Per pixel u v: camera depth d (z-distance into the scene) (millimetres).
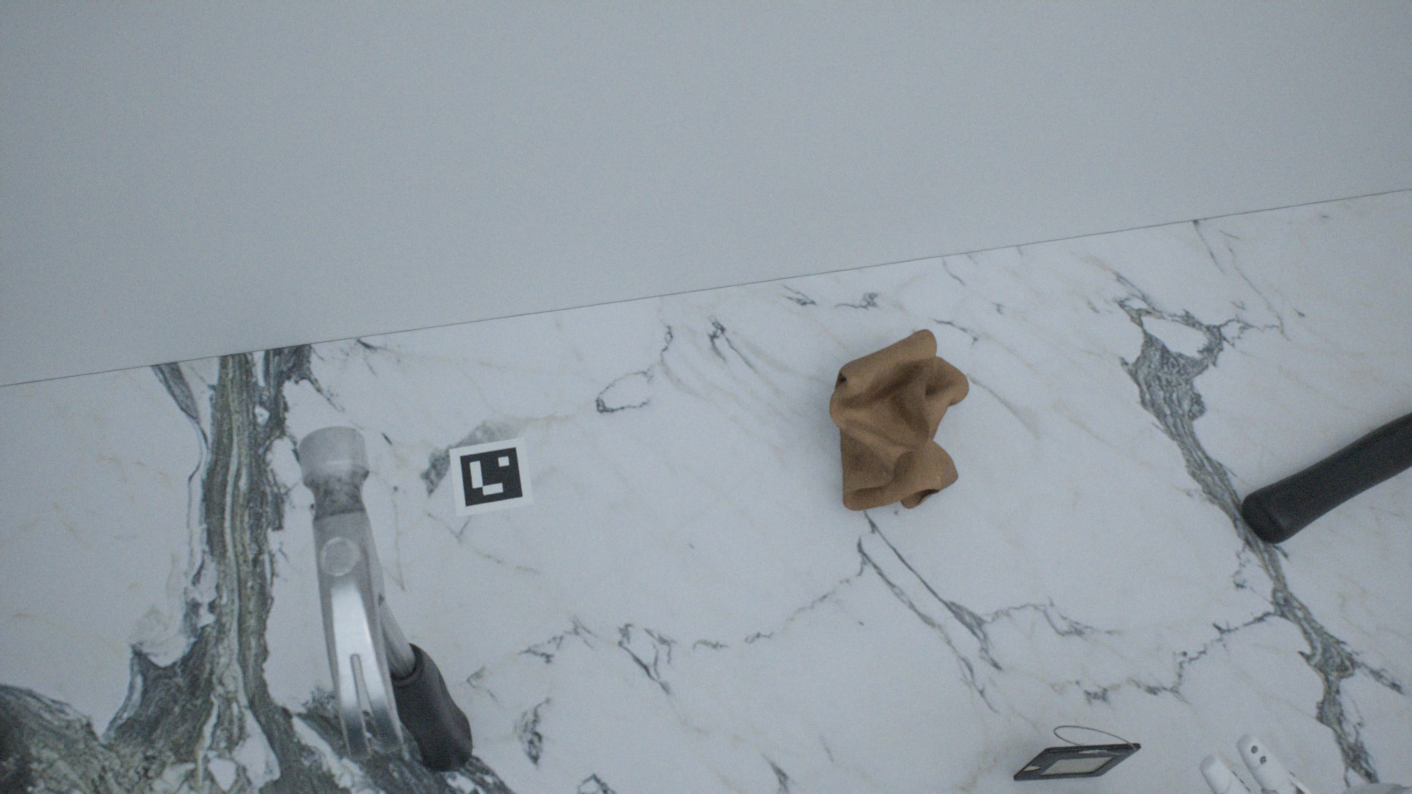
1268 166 973
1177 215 1010
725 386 932
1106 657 847
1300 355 965
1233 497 907
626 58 737
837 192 893
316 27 675
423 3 674
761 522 882
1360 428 938
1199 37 823
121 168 741
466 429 907
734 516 883
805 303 970
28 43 651
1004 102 841
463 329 946
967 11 759
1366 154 985
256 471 885
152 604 838
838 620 851
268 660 824
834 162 862
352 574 515
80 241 790
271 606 841
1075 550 882
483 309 937
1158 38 815
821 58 769
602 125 784
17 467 880
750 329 957
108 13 644
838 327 961
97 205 764
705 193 864
